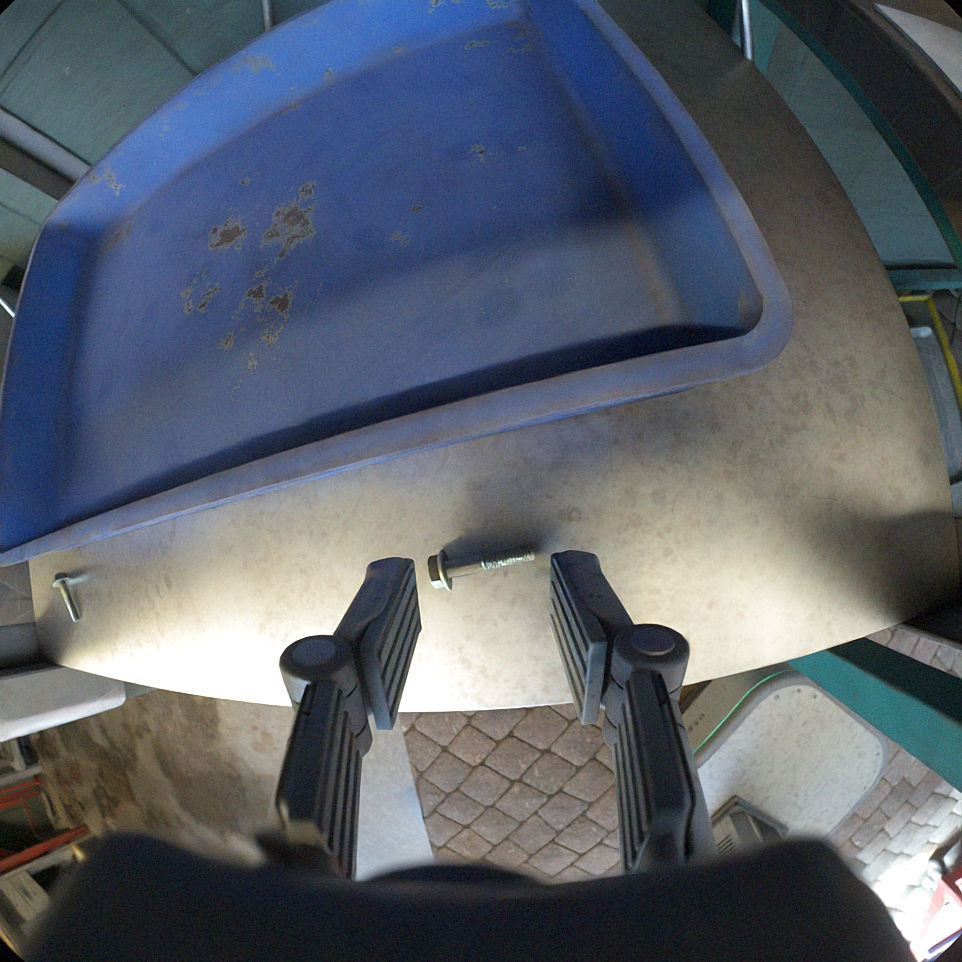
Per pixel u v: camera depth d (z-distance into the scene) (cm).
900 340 11.8
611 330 14.4
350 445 10.5
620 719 6.9
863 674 25.6
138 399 20.2
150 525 19.3
